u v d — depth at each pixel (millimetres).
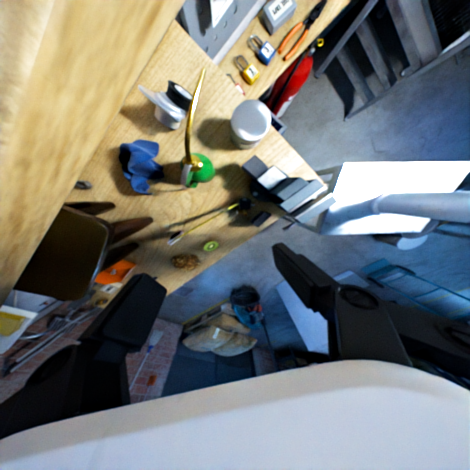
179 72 264
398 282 1981
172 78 268
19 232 62
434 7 505
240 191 387
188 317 2262
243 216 427
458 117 996
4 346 655
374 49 639
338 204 432
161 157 336
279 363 2990
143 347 1825
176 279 565
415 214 352
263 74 423
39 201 57
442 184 411
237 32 372
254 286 1909
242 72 420
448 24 523
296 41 392
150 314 72
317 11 360
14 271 82
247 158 344
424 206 326
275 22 360
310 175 371
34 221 63
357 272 1836
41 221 66
